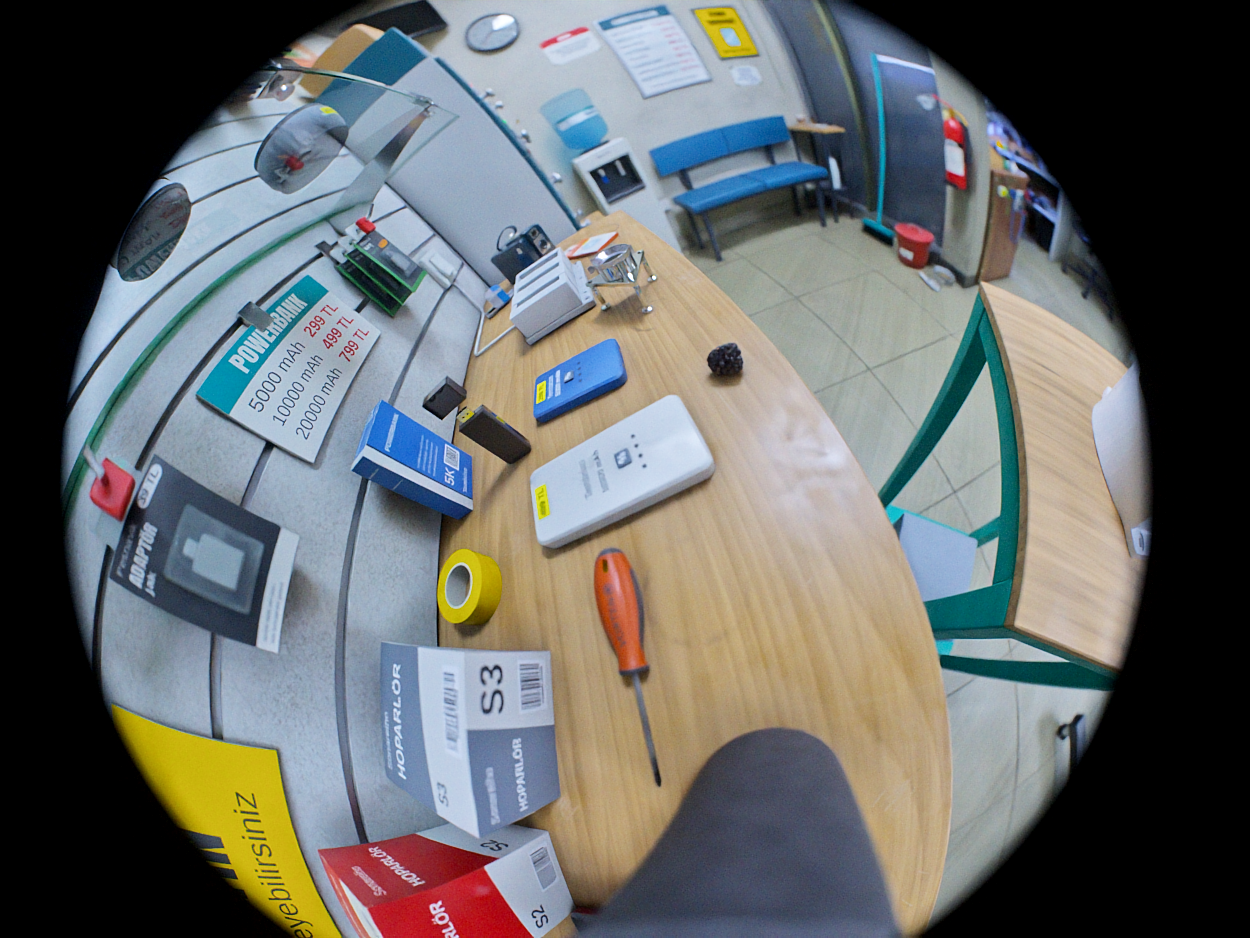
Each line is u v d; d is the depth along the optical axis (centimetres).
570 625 19.7
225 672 7.2
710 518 18.2
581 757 15.3
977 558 51.7
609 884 9.7
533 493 24.0
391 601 22.3
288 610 13.7
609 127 104.9
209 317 9.1
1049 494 7.0
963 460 63.1
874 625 11.2
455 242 53.7
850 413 93.0
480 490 30.4
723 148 111.3
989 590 11.3
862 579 12.5
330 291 23.0
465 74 54.9
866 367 94.4
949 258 68.8
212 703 5.4
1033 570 7.0
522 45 45.1
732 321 23.4
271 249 14.3
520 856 10.3
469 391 41.9
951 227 53.9
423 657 14.9
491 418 24.2
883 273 101.1
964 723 33.6
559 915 7.6
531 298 33.7
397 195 36.6
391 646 16.9
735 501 17.8
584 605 19.9
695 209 129.2
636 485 19.8
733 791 5.9
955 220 48.3
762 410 19.1
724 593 16.0
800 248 135.4
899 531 55.2
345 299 25.1
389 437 23.3
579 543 22.0
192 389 8.5
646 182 119.5
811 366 107.6
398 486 23.9
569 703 17.4
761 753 8.0
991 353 14.1
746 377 20.7
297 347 18.5
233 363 12.0
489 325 50.8
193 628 6.2
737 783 6.3
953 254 64.3
